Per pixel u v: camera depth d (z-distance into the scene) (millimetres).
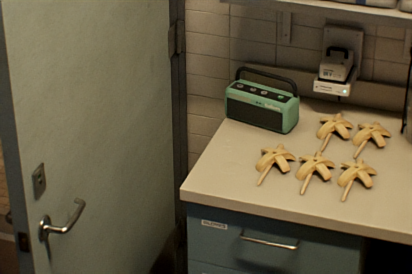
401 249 2965
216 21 3104
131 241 3034
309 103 3071
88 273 2706
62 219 2470
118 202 2864
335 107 3048
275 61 3104
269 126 2916
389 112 3019
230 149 2843
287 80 2889
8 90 2096
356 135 2858
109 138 2714
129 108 2838
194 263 2820
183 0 3094
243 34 3094
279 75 3098
